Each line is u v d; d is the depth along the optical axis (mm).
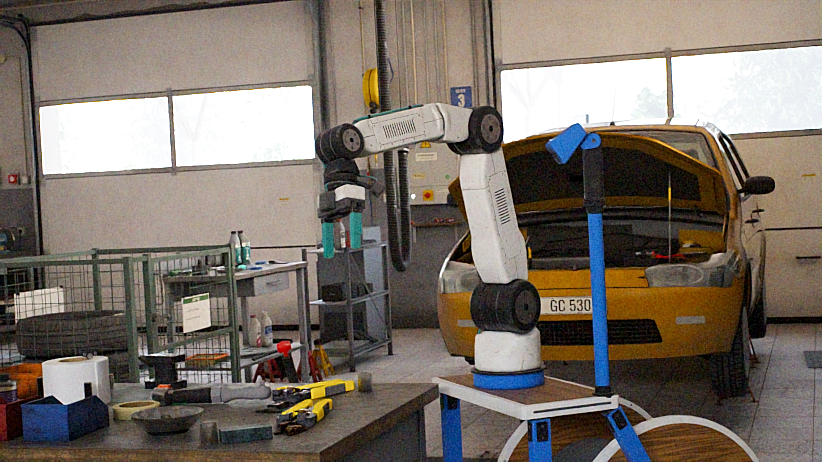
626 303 6266
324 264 10334
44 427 2595
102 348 6174
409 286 11827
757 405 7123
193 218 12411
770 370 8331
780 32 10647
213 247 7189
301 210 12057
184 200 12431
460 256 7346
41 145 12901
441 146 11492
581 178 6795
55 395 2986
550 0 11228
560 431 3309
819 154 10600
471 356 6697
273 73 12076
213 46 12254
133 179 12593
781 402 7177
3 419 2623
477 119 2925
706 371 8424
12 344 12203
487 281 3055
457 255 7278
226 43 12210
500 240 2994
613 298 6275
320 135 2686
